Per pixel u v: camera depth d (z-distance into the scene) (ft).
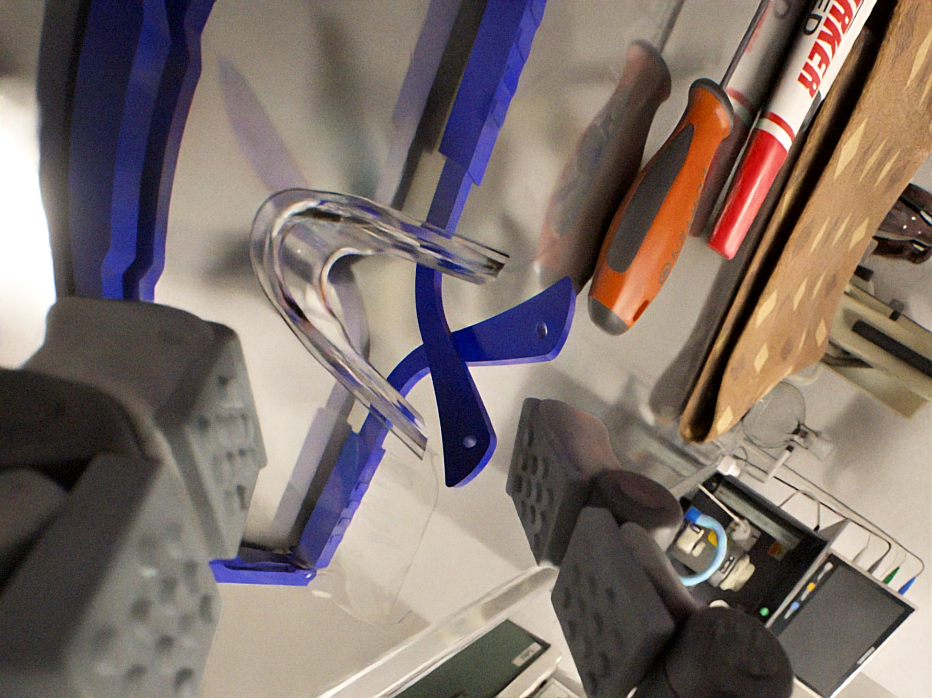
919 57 0.831
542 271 0.467
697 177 0.477
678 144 0.461
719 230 0.691
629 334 0.719
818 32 0.565
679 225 0.489
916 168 1.360
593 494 0.180
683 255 0.708
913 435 4.290
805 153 0.833
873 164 1.083
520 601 0.999
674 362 0.980
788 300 1.219
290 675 0.524
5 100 0.170
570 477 0.180
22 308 0.202
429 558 0.624
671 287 0.742
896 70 0.788
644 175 0.470
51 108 0.178
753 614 3.239
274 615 0.445
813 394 4.468
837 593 3.226
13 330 0.204
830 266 1.453
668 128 0.495
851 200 1.133
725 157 0.633
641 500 0.177
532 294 0.475
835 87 0.764
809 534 3.241
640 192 0.471
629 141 0.457
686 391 1.202
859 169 1.001
